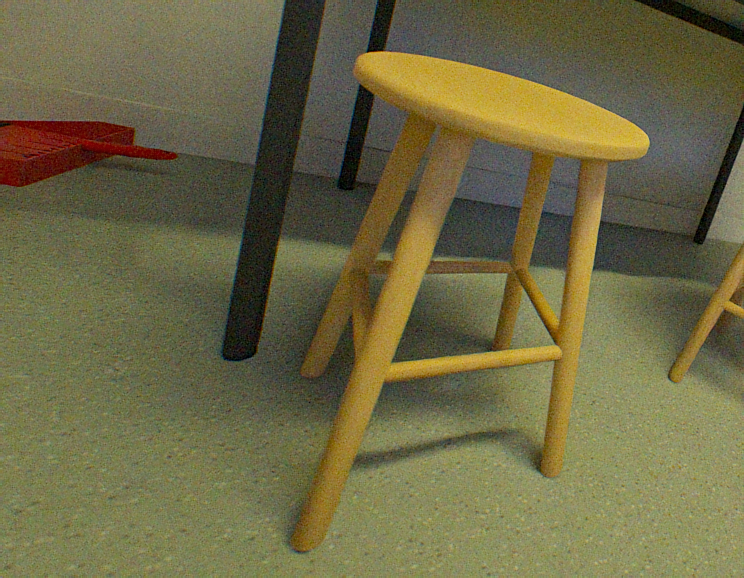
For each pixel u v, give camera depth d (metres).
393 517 0.503
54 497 0.424
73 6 0.923
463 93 0.428
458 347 0.773
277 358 0.638
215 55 1.030
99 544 0.405
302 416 0.574
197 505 0.455
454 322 0.827
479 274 0.996
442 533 0.504
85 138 0.967
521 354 0.544
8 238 0.674
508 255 1.113
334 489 0.448
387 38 1.103
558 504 0.578
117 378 0.542
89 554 0.397
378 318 0.440
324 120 1.147
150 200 0.860
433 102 0.396
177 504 0.450
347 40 1.116
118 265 0.696
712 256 1.564
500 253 1.110
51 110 0.947
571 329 0.569
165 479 0.466
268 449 0.525
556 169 1.422
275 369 0.622
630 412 0.766
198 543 0.428
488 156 1.330
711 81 1.540
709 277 1.391
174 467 0.478
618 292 1.124
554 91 0.644
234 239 0.838
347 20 1.104
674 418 0.787
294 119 0.558
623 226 1.548
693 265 1.436
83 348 0.561
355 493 0.512
